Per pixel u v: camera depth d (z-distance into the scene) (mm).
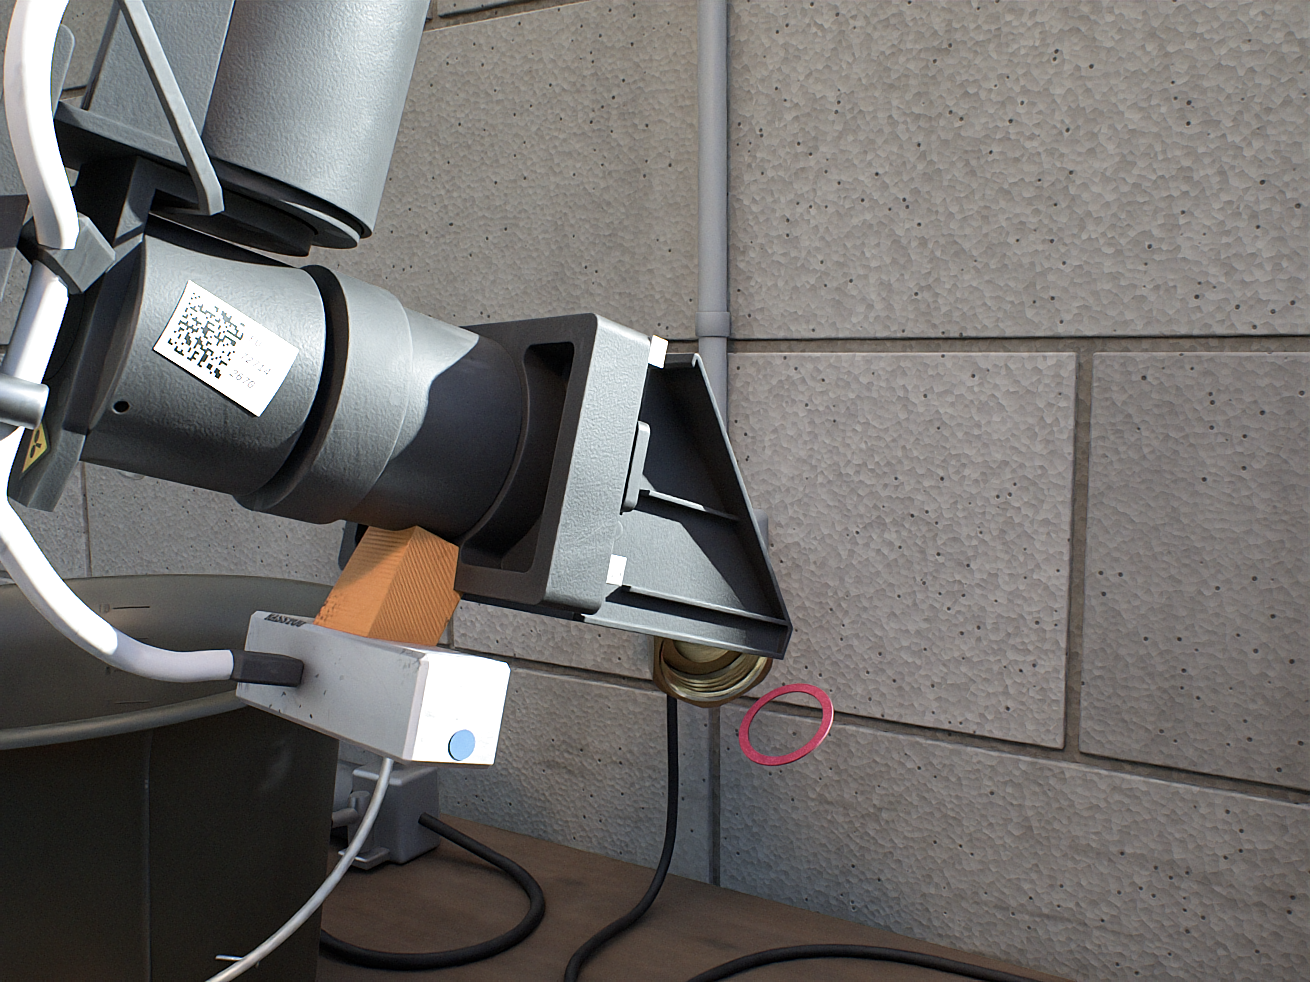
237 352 260
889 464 794
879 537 803
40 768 469
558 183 912
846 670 826
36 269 237
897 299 783
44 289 238
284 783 553
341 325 281
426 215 984
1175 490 703
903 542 795
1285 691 683
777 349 837
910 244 774
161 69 238
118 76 244
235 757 522
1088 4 703
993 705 774
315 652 311
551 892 847
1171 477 703
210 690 727
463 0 942
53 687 717
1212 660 702
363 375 278
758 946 769
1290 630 678
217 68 252
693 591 347
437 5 957
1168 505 706
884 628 808
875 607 810
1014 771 773
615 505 304
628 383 305
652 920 805
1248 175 668
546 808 983
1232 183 673
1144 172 696
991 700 774
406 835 891
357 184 273
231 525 1157
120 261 251
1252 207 669
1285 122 656
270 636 330
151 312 248
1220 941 717
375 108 273
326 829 610
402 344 288
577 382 299
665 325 875
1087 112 709
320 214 268
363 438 281
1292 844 691
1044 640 752
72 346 255
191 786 508
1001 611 765
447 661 279
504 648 988
